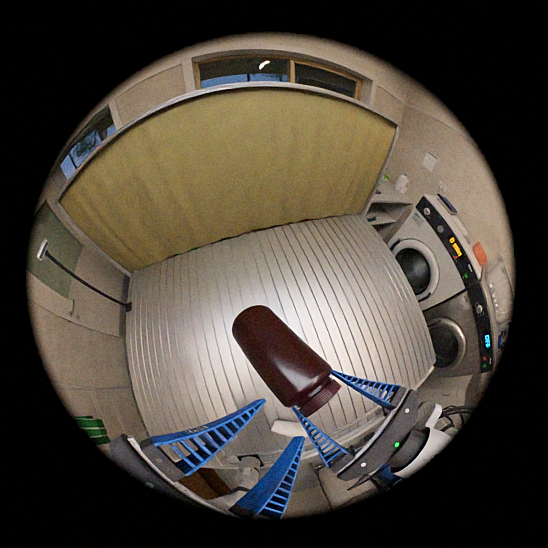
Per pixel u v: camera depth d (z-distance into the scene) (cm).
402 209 128.3
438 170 54.7
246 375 55.0
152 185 42.6
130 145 22.4
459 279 42.1
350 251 83.8
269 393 51.1
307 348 19.2
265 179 61.8
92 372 47.2
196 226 72.9
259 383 53.3
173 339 61.1
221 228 81.9
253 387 52.4
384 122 32.9
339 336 61.8
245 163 52.2
